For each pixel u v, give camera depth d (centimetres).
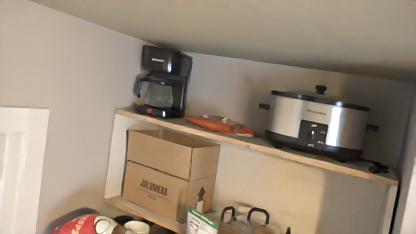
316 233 135.6
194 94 162.0
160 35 124.5
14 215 110.4
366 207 127.5
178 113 148.4
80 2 90.1
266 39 92.2
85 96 128.2
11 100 103.0
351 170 101.5
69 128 124.1
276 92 116.1
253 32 86.0
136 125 153.9
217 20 80.0
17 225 110.4
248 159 148.3
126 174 146.5
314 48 91.9
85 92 127.9
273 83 144.9
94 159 137.9
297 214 138.9
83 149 131.8
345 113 106.7
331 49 88.7
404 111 123.3
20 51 102.9
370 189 126.9
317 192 135.4
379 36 66.2
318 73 136.7
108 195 145.1
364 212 127.8
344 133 107.3
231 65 153.5
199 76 160.8
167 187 136.3
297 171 138.9
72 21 117.5
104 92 136.5
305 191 137.5
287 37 84.1
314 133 106.6
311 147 108.2
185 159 131.1
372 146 128.0
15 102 104.2
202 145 155.0
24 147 108.8
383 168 115.0
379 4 48.4
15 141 109.8
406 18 52.3
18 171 109.2
